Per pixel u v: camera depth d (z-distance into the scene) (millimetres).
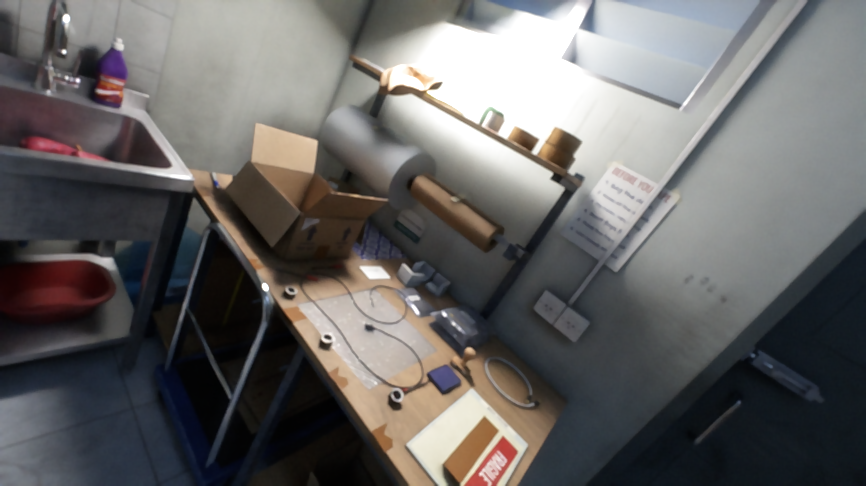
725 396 995
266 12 1400
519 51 1247
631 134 1044
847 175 796
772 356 940
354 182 1730
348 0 1596
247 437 1138
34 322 1076
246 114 1571
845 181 798
